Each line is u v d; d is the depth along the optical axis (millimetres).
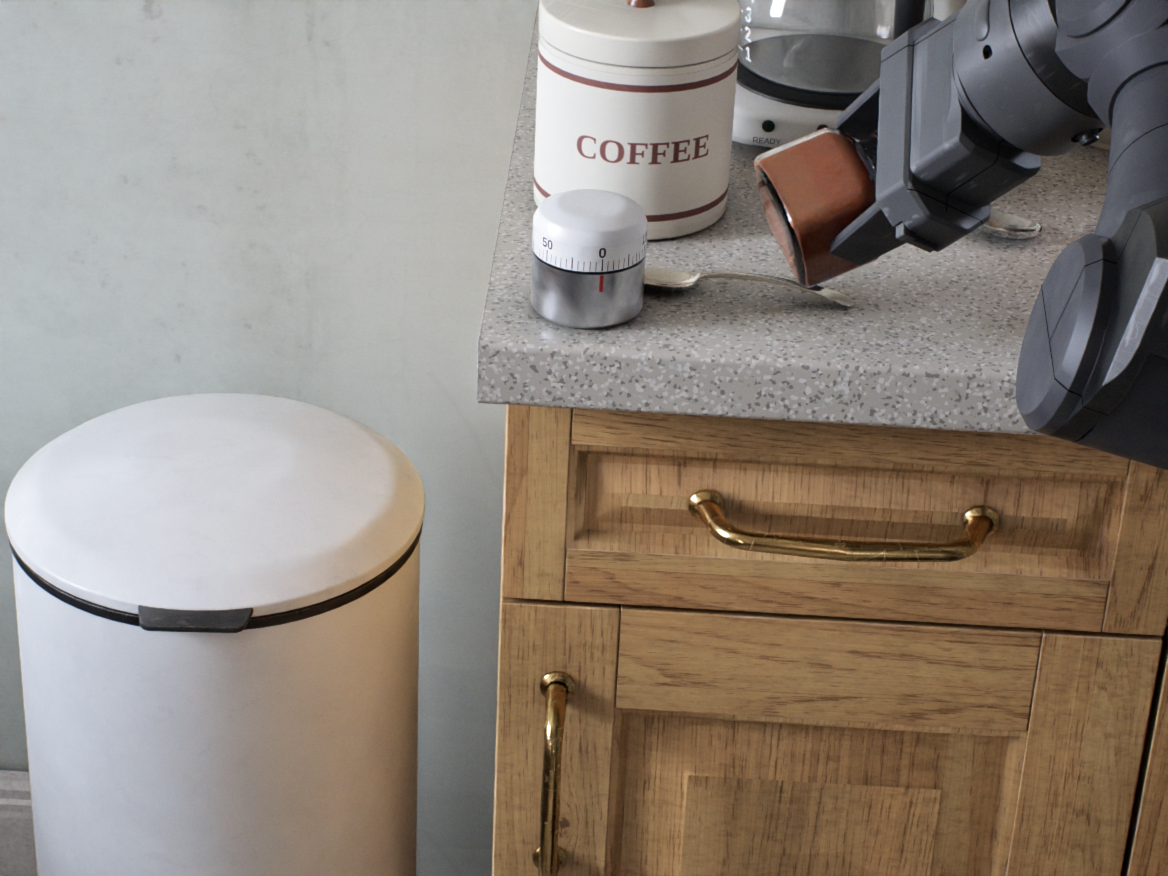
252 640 1745
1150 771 1530
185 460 1832
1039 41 1172
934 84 1259
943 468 1437
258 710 1775
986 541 1465
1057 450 1427
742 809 1557
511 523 1465
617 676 1513
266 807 1817
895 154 1266
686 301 1428
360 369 2104
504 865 1584
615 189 1477
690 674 1510
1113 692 1503
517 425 1434
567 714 1527
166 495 1791
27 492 1822
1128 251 936
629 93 1448
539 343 1375
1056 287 980
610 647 1503
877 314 1424
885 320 1418
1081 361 937
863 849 1568
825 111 1602
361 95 1988
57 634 1781
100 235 2055
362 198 2030
